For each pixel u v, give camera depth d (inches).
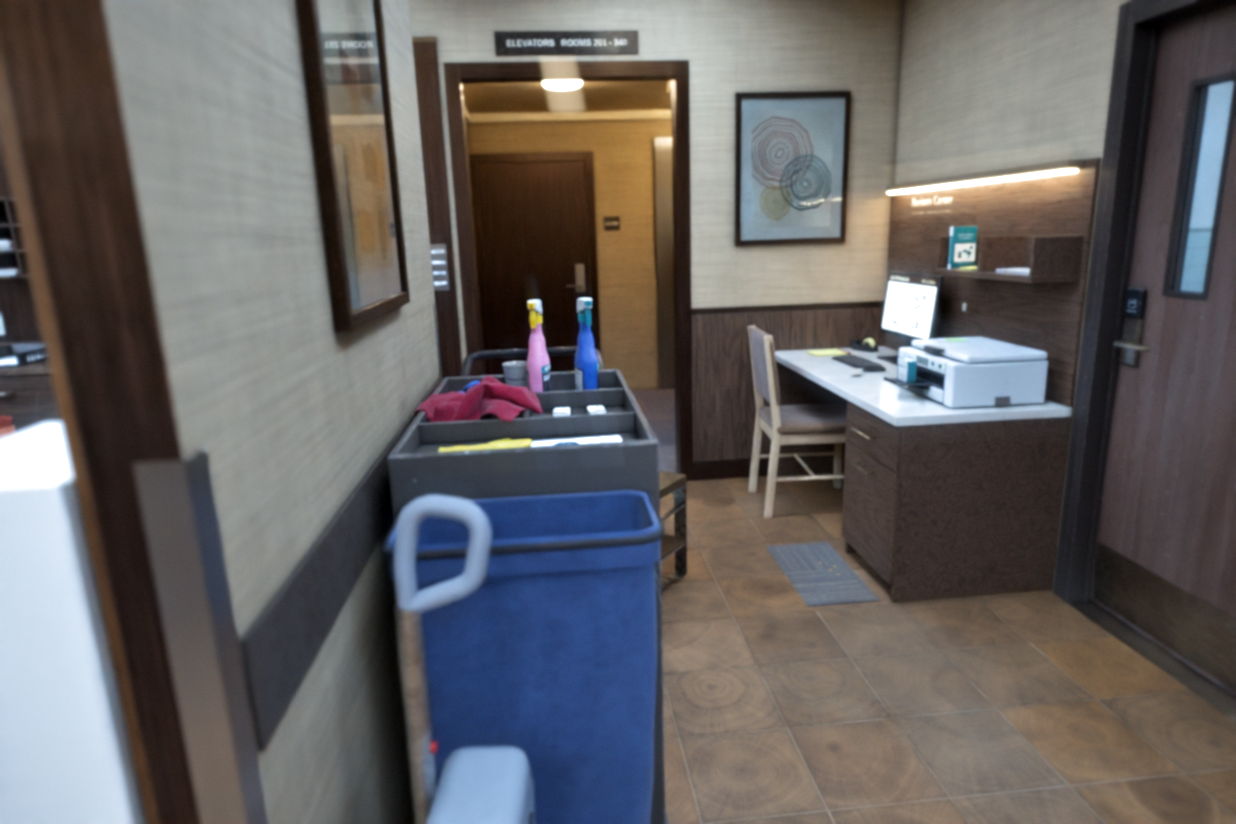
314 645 40.16
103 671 29.96
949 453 107.62
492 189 248.51
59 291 26.01
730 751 81.43
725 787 76.20
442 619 47.73
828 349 165.18
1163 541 96.41
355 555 49.00
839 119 154.73
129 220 25.72
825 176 157.07
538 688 49.82
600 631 49.02
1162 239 94.10
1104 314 101.10
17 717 29.81
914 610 109.91
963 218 132.47
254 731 32.74
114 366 26.76
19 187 26.12
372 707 52.43
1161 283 94.61
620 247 257.26
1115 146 96.72
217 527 30.06
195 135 30.09
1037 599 111.99
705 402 165.99
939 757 79.52
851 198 159.16
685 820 72.09
